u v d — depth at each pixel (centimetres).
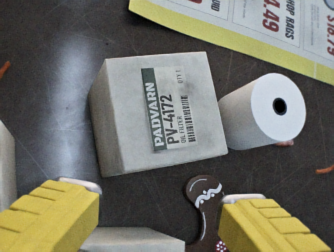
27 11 34.0
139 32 37.7
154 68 25.9
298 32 45.0
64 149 32.8
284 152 41.1
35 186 31.3
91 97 32.5
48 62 33.8
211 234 35.2
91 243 22.2
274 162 40.3
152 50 37.8
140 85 25.4
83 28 35.7
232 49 41.1
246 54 41.8
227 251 35.4
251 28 42.5
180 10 39.6
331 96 45.6
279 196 39.7
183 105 26.1
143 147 24.6
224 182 37.7
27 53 33.3
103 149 29.9
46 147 32.3
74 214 10.1
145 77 25.5
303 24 45.6
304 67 44.5
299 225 10.4
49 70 33.7
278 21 44.1
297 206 40.4
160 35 38.5
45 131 32.5
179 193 35.8
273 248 9.3
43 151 32.1
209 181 36.3
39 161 31.8
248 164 39.1
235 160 38.6
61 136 33.0
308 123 43.2
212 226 35.4
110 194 33.5
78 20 35.7
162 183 35.4
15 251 7.6
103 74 25.9
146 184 34.8
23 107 32.2
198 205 35.3
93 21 36.2
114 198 33.5
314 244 9.3
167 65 26.4
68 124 33.4
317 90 44.8
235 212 11.5
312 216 40.9
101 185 33.4
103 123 28.3
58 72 34.0
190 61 27.1
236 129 34.4
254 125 31.5
